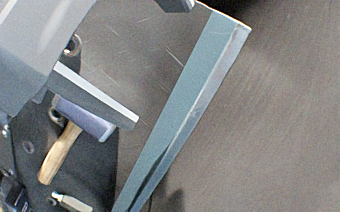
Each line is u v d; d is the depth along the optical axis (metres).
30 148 0.372
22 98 0.053
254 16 0.499
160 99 0.308
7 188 0.499
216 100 0.556
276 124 0.284
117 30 0.264
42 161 0.396
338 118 0.166
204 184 0.426
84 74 0.296
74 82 0.072
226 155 0.392
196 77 0.197
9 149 0.379
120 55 0.280
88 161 0.379
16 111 0.056
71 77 0.070
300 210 0.168
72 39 0.265
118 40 0.271
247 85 0.419
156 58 0.279
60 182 0.423
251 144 0.328
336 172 0.142
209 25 0.230
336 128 0.165
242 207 0.275
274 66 0.341
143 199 0.235
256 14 0.490
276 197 0.220
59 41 0.052
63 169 0.399
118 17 0.256
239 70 0.484
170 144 0.194
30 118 0.344
